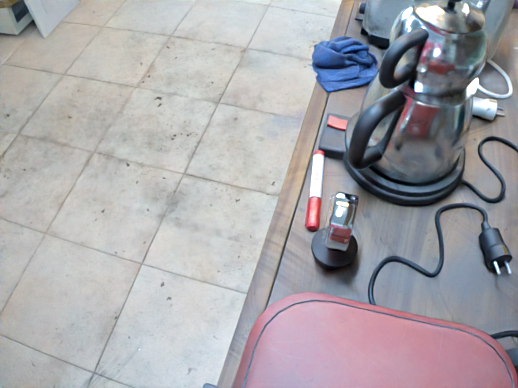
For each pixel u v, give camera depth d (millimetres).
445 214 684
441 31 514
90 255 1609
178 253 1625
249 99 2080
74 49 2302
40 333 1429
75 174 1821
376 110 568
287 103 2068
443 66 528
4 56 2282
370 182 691
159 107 2045
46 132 1956
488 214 685
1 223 1676
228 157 1882
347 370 342
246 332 576
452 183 685
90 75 2177
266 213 1729
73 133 1953
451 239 659
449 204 685
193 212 1727
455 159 664
